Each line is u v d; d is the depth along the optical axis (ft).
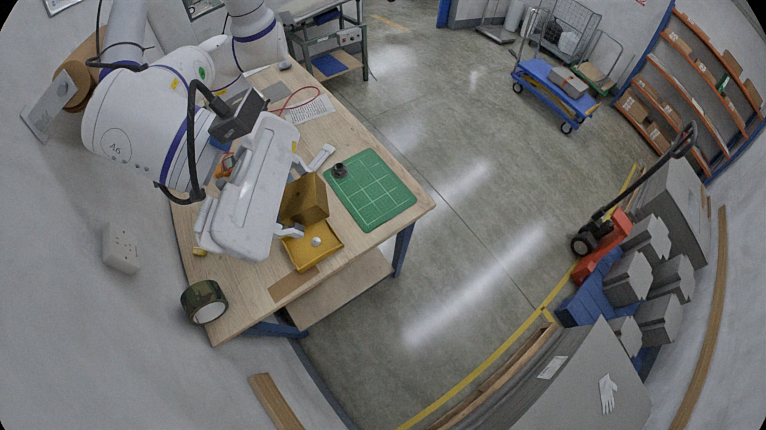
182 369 1.218
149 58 2.927
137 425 0.576
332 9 5.114
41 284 0.396
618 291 3.707
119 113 0.465
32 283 0.334
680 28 2.953
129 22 0.605
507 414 2.729
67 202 0.737
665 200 3.754
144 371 0.876
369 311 4.545
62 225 0.658
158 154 0.602
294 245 2.100
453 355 4.199
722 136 3.477
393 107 6.804
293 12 5.264
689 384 1.702
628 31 5.585
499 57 8.539
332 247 2.098
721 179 3.650
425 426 3.639
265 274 2.000
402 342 4.311
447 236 5.180
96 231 0.979
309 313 3.947
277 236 0.998
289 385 2.671
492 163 6.018
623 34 5.926
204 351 1.604
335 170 2.334
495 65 8.189
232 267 2.015
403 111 6.735
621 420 2.034
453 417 3.651
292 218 1.071
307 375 3.489
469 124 6.590
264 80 3.164
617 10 5.324
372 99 6.954
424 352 4.232
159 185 0.741
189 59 0.776
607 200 5.682
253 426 1.478
